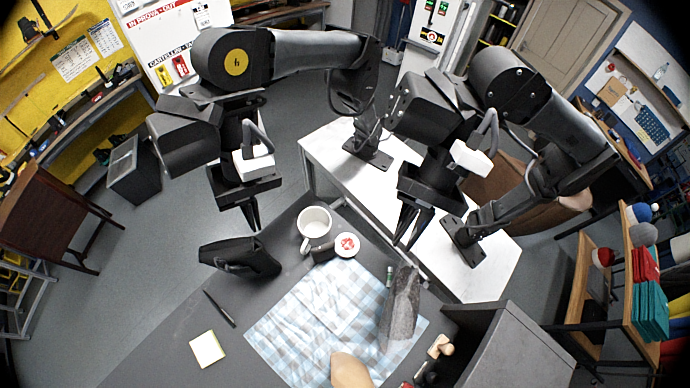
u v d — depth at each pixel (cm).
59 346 69.1
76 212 88.2
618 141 103.2
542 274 130.9
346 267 51.7
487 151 112.6
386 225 58.2
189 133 15.7
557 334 103.3
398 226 30.5
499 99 15.5
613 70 91.3
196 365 36.3
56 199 71.0
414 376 37.7
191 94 16.0
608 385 64.1
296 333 43.1
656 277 39.5
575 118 14.0
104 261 118.8
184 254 131.7
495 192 108.8
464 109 16.7
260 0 163.8
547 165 25.9
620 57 77.6
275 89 235.7
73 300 94.7
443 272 51.7
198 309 43.5
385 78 259.2
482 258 52.6
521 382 18.9
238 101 20.8
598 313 74.4
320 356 40.6
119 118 154.5
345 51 25.3
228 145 21.5
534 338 22.3
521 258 138.9
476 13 90.3
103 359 79.3
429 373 34.5
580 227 118.3
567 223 157.2
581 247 110.0
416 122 19.0
